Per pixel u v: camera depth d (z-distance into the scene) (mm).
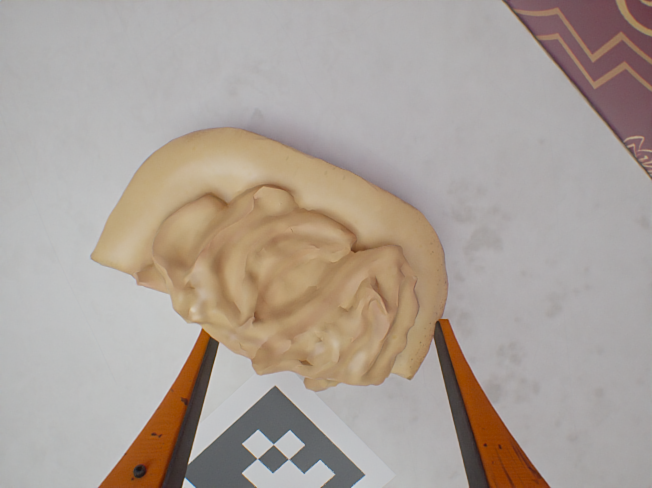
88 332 202
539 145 198
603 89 183
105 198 195
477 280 204
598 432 216
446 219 200
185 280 147
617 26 153
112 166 193
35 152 191
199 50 188
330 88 192
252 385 207
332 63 190
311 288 156
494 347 209
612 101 184
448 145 196
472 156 197
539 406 213
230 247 155
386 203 169
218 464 211
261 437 211
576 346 210
